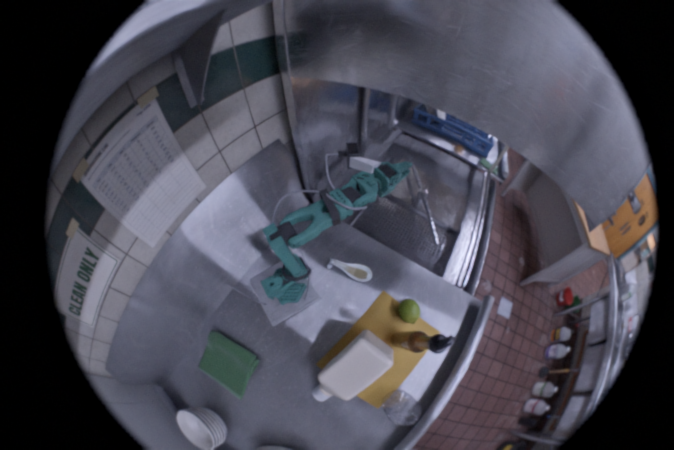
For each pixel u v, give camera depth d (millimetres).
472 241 598
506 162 782
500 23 70
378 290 515
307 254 568
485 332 1129
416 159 989
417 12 114
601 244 533
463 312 472
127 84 75
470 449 509
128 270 207
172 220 300
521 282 1301
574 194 142
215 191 379
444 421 757
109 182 126
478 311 469
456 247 713
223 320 442
